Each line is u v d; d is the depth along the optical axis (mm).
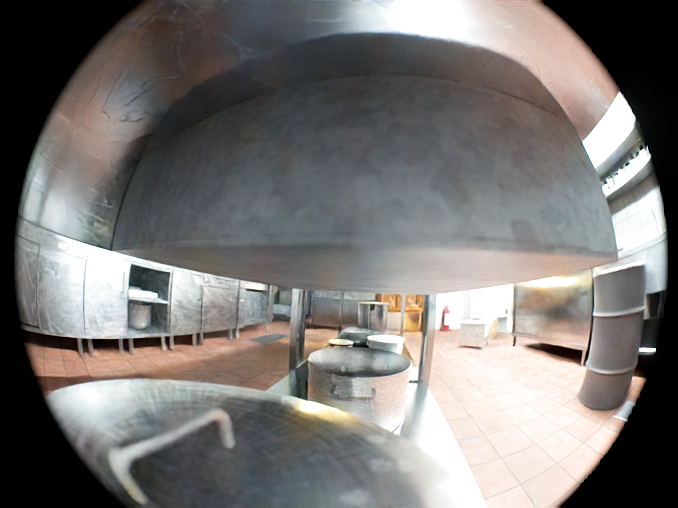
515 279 227
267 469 71
